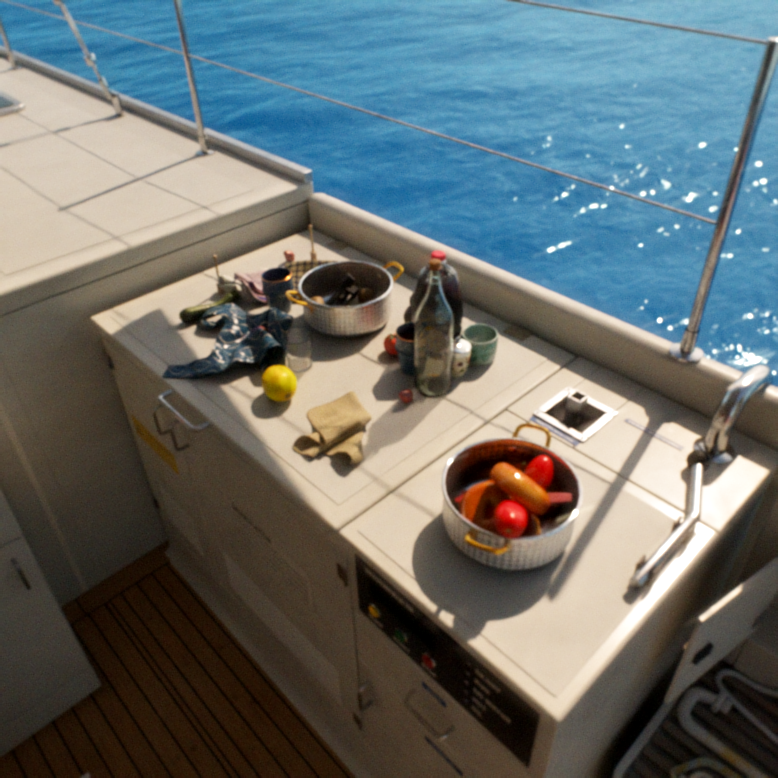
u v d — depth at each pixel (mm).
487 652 1046
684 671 1244
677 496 1286
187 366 1636
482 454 1283
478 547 1063
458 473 1271
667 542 1162
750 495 1287
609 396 1523
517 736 1086
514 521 1060
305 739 1892
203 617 2202
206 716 1949
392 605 1212
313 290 1828
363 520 1258
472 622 1086
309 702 1945
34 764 1857
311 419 1478
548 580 1144
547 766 1067
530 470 1228
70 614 2222
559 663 1028
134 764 1851
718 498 1279
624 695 1285
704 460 1305
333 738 1884
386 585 1202
